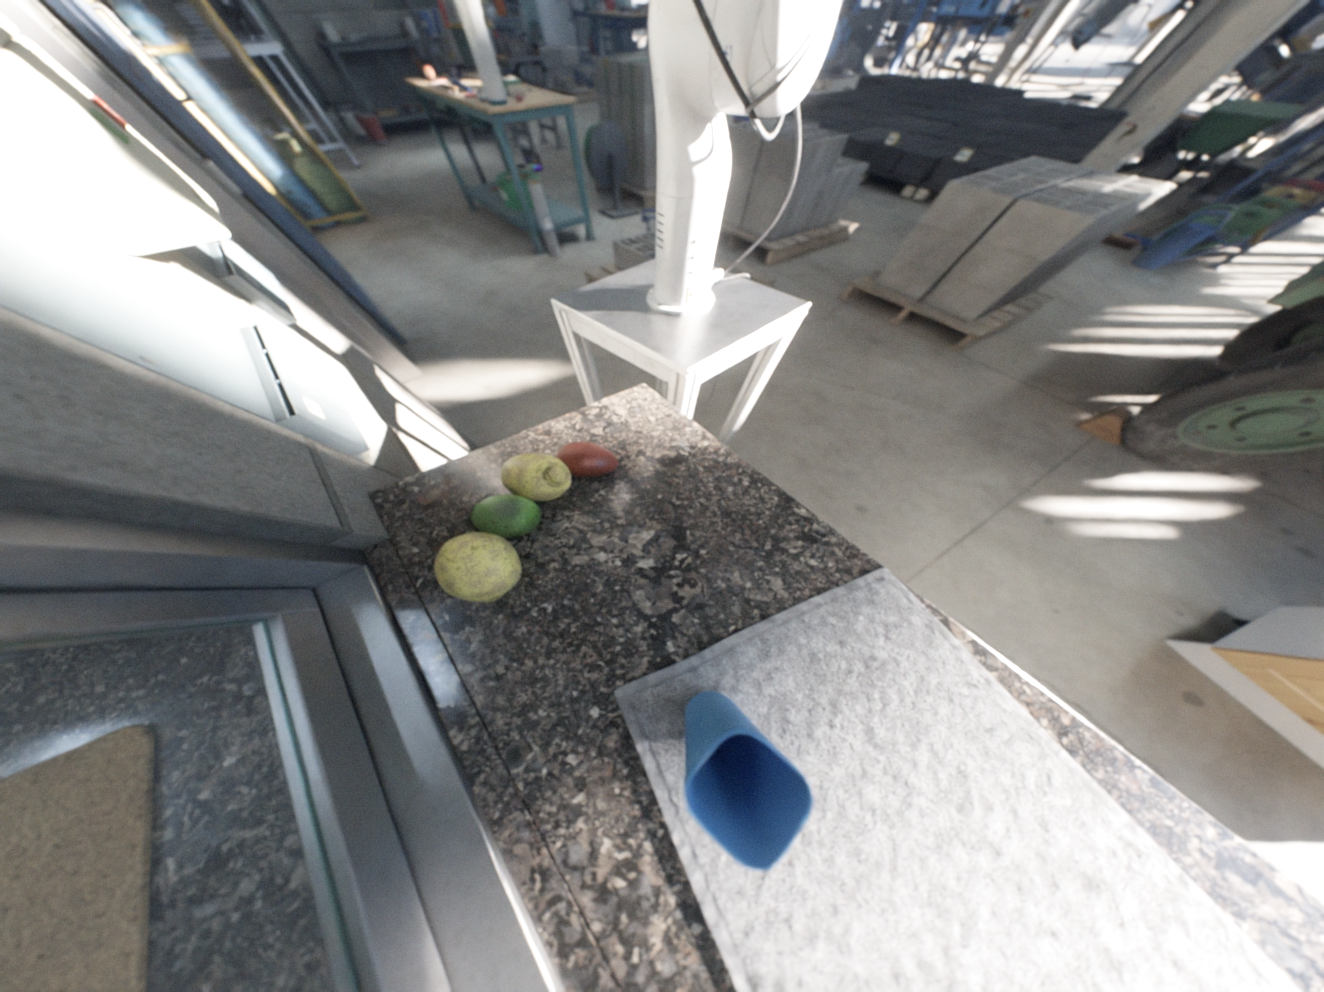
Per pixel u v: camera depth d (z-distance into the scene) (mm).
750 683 258
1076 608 1146
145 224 308
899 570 1220
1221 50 1809
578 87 5387
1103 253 2524
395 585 305
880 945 189
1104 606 1149
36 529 147
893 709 249
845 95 4134
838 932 192
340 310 1354
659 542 326
